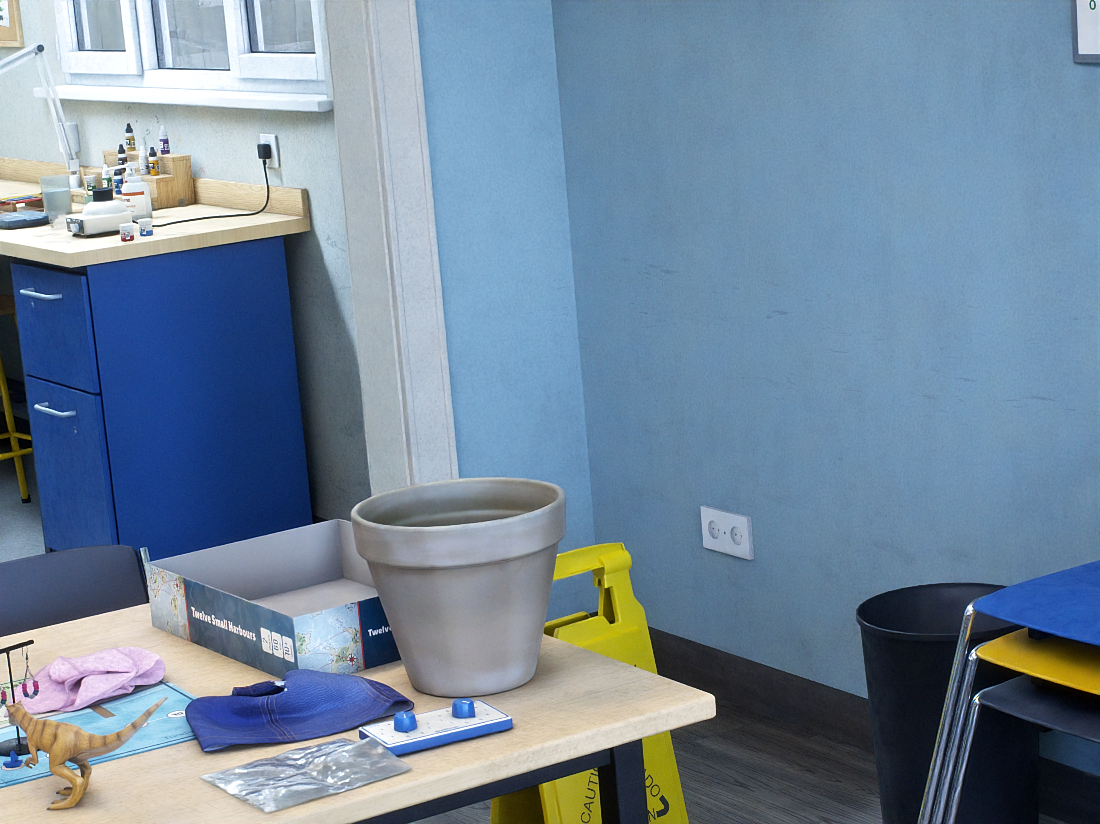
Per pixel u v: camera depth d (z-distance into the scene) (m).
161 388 6.337
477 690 2.934
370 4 5.130
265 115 6.602
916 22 4.435
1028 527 4.420
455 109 5.293
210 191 6.913
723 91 4.936
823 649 4.979
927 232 4.507
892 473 4.706
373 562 2.907
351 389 6.464
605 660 3.039
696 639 5.346
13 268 6.561
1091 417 4.242
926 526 4.650
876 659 4.274
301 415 6.556
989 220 4.367
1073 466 4.299
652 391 5.323
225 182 6.825
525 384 5.467
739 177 4.941
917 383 4.602
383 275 5.267
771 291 4.919
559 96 5.424
